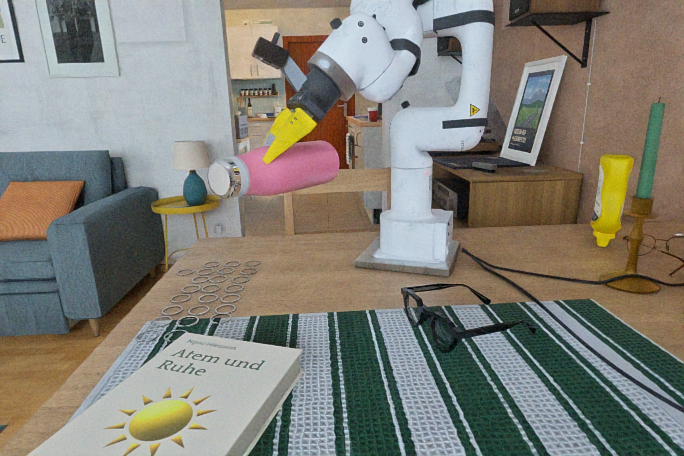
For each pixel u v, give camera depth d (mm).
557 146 1750
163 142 2746
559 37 1705
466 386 486
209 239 1071
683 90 1130
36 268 1992
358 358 546
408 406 457
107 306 2116
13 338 2156
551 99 1695
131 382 458
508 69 2179
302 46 6710
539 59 1867
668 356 530
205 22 2570
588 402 455
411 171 823
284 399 469
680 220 1118
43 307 2048
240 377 462
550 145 1803
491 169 1613
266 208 4782
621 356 533
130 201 2418
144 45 2590
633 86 1311
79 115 2682
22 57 2568
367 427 429
